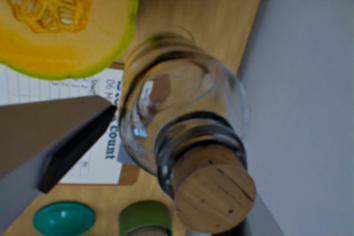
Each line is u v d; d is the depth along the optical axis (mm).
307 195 277
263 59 354
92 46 249
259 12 364
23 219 491
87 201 494
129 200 516
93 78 346
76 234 534
